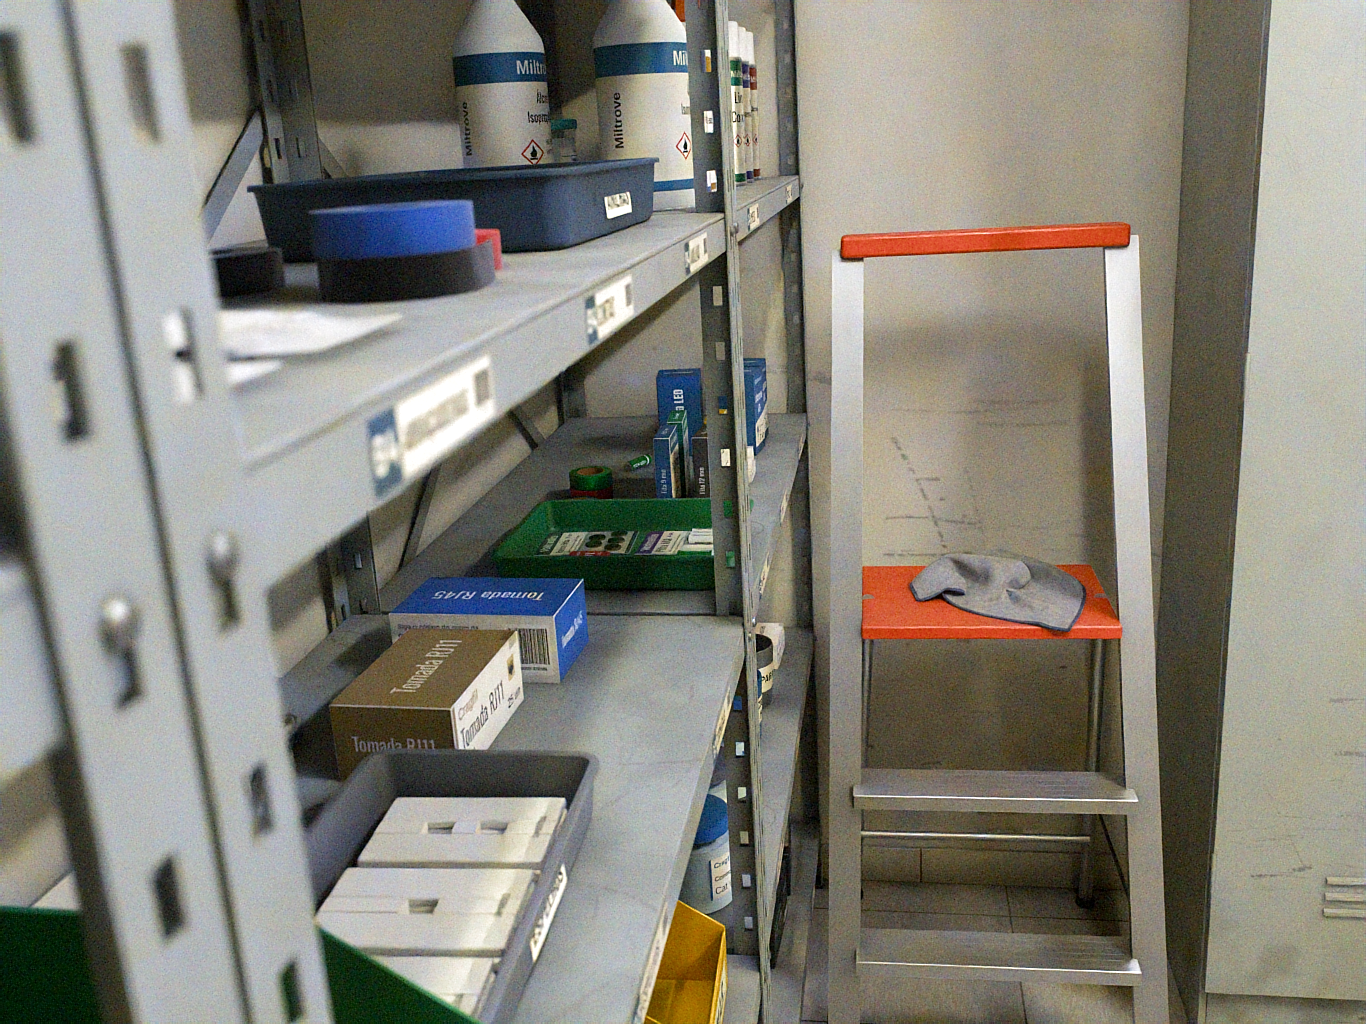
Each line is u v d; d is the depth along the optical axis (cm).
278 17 112.7
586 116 202.0
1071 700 216.9
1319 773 170.0
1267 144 149.2
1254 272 153.4
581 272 64.7
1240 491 161.1
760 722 178.8
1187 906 191.3
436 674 96.5
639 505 148.8
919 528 212.6
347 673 113.7
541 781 86.9
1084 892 218.9
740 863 129.7
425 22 155.0
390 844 81.5
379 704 91.8
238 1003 27.0
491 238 67.9
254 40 110.6
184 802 25.0
